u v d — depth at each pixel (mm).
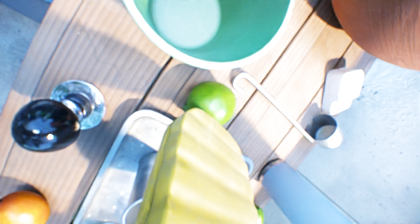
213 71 223
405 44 144
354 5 166
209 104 176
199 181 85
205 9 186
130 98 198
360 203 318
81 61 163
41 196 188
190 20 185
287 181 281
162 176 77
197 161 96
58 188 203
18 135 93
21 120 94
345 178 367
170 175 73
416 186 260
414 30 127
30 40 622
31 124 96
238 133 281
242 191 119
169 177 72
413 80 340
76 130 124
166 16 174
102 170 196
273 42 106
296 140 352
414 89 331
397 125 330
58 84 162
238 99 255
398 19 131
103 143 205
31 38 621
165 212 58
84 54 161
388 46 162
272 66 262
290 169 308
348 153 390
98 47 164
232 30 164
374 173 325
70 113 119
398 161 300
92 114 178
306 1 231
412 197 258
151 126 219
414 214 245
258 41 117
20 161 173
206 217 73
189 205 70
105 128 199
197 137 113
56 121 107
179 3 173
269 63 250
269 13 117
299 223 228
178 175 76
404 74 361
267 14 119
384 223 271
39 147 101
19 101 152
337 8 205
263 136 306
